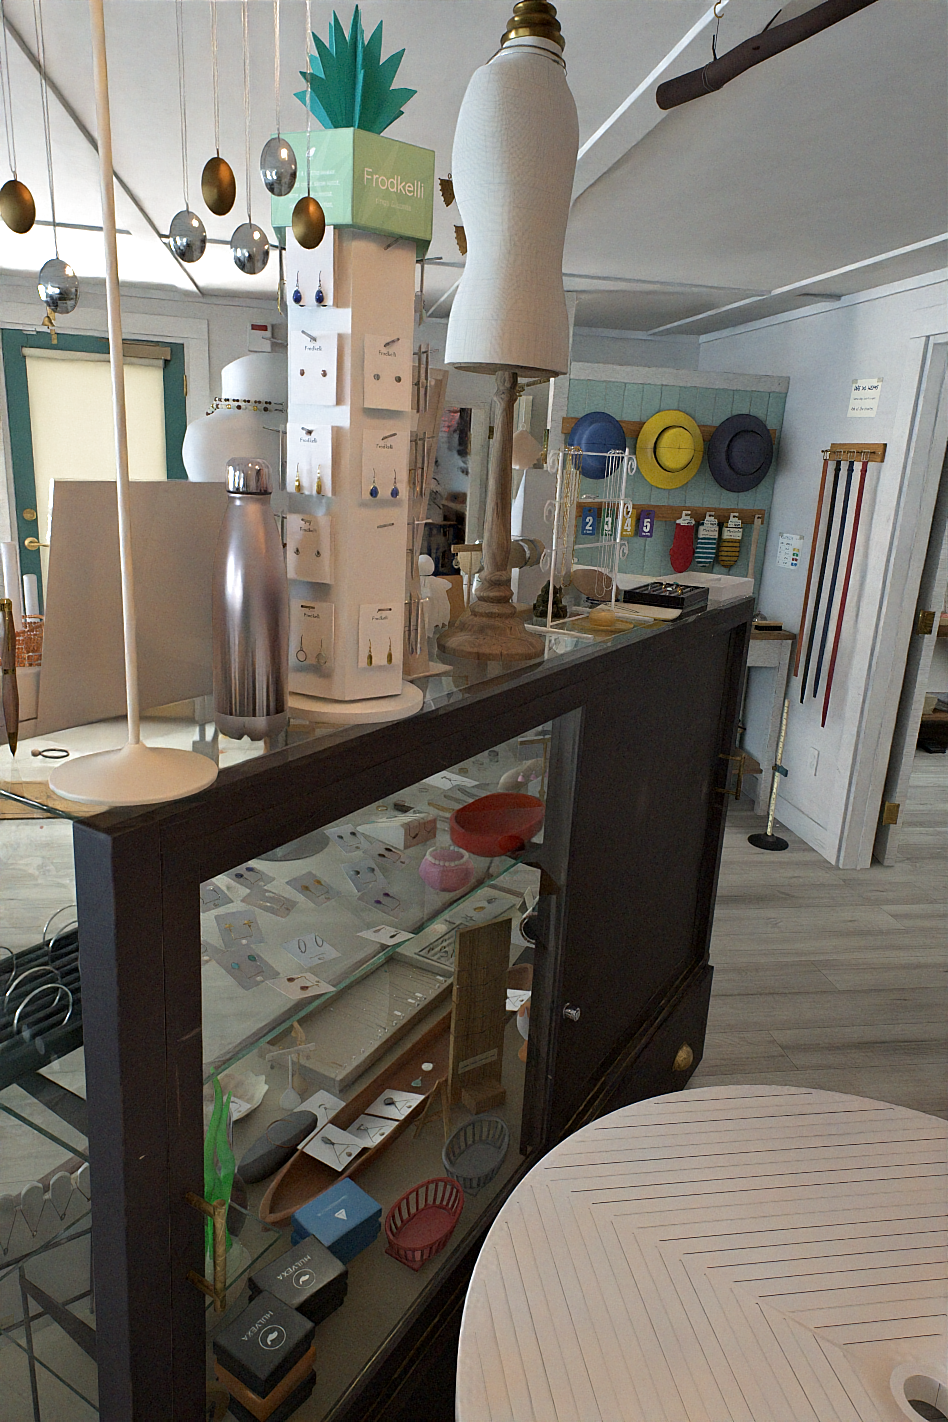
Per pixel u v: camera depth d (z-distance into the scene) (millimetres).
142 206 3010
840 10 1225
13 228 679
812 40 1589
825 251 3092
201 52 1778
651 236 2996
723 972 3024
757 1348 954
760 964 3086
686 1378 919
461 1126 1674
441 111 1999
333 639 958
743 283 3694
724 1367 933
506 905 2567
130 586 744
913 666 3721
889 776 3879
